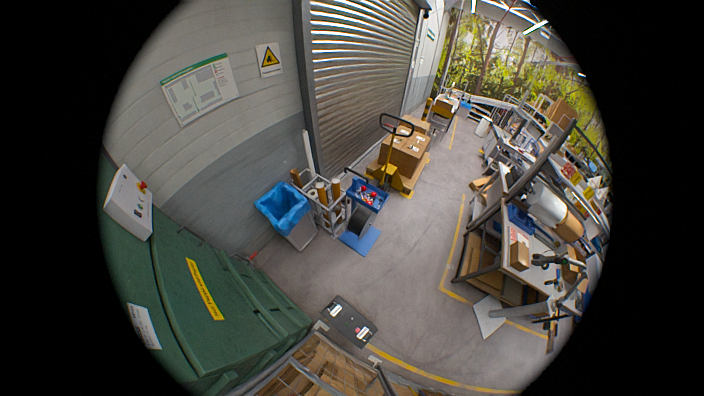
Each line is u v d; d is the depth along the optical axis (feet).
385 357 3.259
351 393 1.753
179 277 0.979
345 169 3.724
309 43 2.608
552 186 2.397
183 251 1.400
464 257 4.948
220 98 2.069
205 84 1.663
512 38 7.169
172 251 1.146
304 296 4.464
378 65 5.350
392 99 8.362
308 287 4.677
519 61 8.539
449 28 11.300
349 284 4.843
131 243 0.525
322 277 4.945
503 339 2.912
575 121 1.135
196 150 2.134
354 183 3.821
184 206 2.263
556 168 1.817
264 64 2.400
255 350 1.077
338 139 5.987
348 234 6.031
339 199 4.646
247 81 2.353
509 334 2.962
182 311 0.680
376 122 8.147
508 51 8.717
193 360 0.378
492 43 9.409
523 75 9.293
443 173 8.743
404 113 12.881
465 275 4.132
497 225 5.455
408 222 6.510
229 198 3.356
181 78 1.216
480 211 6.171
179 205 2.142
